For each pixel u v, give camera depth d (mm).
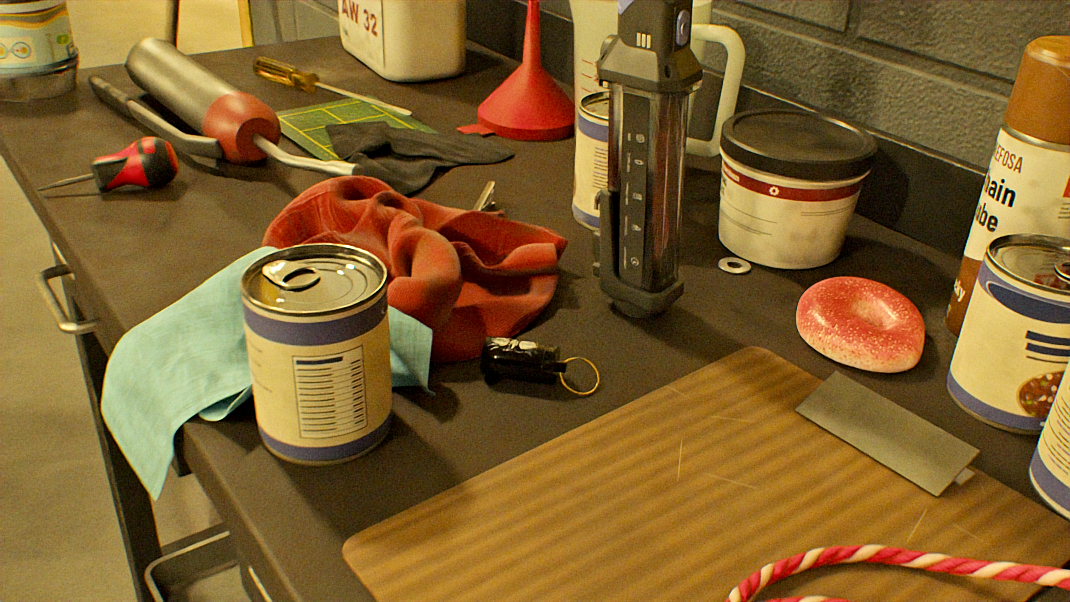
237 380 569
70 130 944
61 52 1008
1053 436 512
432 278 604
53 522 1695
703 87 957
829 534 490
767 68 905
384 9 1072
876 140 809
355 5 1142
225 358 588
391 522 485
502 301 655
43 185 829
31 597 1548
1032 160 584
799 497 514
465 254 698
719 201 857
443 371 609
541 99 973
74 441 1889
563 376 609
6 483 1777
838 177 698
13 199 2835
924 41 767
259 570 489
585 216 793
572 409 579
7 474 1799
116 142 921
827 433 563
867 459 544
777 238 731
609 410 580
